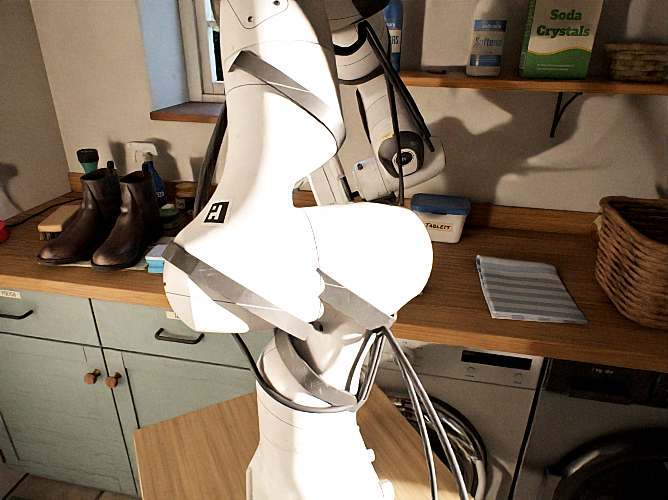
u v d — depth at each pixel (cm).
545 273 116.7
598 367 99.3
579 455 108.1
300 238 39.5
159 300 108.1
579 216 141.3
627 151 133.0
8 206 148.7
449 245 134.5
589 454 106.4
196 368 119.2
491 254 129.4
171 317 113.7
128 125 160.4
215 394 122.8
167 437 67.0
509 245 135.2
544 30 112.0
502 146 139.2
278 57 39.6
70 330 122.5
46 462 151.0
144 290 108.7
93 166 146.7
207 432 68.0
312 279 39.3
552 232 144.6
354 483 49.5
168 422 69.6
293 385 44.8
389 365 110.0
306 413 45.5
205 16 167.2
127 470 143.0
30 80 152.2
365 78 69.1
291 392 44.8
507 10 113.6
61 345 125.6
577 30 110.9
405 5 128.8
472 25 117.4
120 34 147.8
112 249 114.7
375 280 41.3
